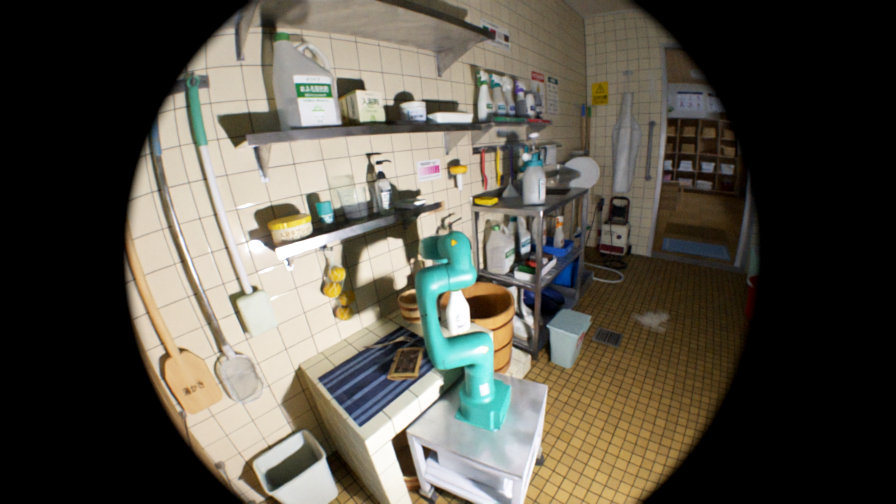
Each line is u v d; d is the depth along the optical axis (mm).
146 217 580
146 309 603
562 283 2197
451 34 972
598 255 2852
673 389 1223
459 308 1022
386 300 1219
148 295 573
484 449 697
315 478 851
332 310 1036
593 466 967
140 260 581
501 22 1458
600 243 2782
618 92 2401
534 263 1548
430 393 833
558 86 2109
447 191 1382
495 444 707
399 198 1172
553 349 1490
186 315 688
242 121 712
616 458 977
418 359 909
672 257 2598
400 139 1122
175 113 581
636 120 2383
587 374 1421
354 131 795
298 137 685
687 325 1643
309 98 701
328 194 946
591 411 1207
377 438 700
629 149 2380
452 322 1031
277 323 835
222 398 783
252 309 769
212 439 760
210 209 698
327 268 992
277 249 699
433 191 1311
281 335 906
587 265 2658
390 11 744
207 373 706
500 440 716
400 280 1258
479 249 1679
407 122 941
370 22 798
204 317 725
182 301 676
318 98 718
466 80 1337
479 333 724
